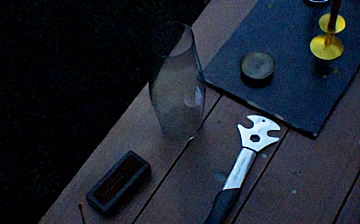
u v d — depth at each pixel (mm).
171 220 845
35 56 2033
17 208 1722
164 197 866
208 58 1003
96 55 2022
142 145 917
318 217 832
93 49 2038
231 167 885
